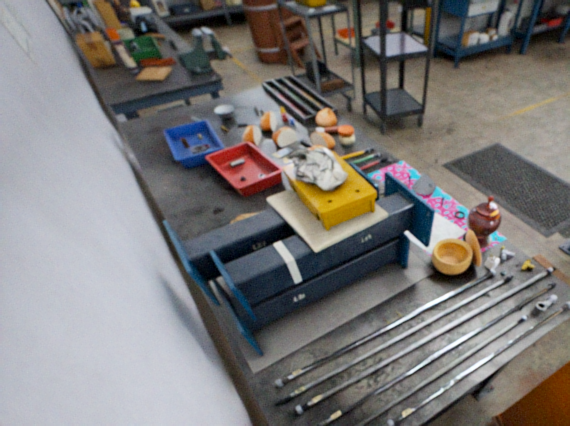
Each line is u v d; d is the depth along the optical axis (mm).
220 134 1540
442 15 4261
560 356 1904
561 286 1017
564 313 958
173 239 750
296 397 809
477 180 2889
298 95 1756
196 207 1230
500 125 3475
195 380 635
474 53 4678
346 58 4546
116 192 948
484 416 1701
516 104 3760
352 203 761
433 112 3638
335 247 809
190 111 1671
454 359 871
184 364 629
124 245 717
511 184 2851
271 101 1740
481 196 2770
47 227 438
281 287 802
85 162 820
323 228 794
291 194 870
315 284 886
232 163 1355
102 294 475
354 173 821
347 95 3515
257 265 739
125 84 1854
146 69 1947
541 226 2537
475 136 3341
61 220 492
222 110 1628
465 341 903
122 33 2123
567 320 2049
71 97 1163
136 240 840
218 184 1314
